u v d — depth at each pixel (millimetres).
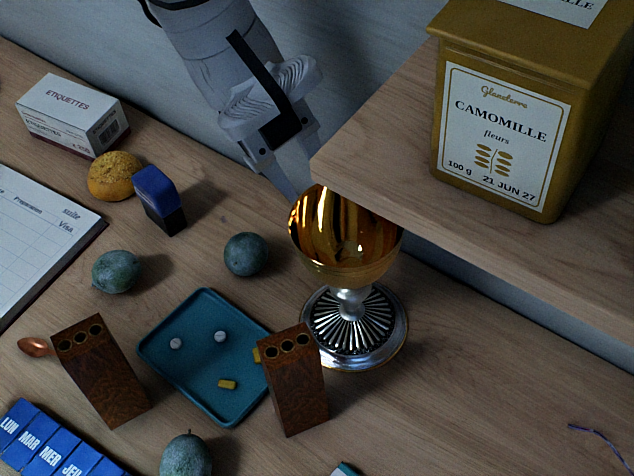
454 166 484
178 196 888
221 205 951
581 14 396
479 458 738
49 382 817
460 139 462
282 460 749
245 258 839
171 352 826
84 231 920
